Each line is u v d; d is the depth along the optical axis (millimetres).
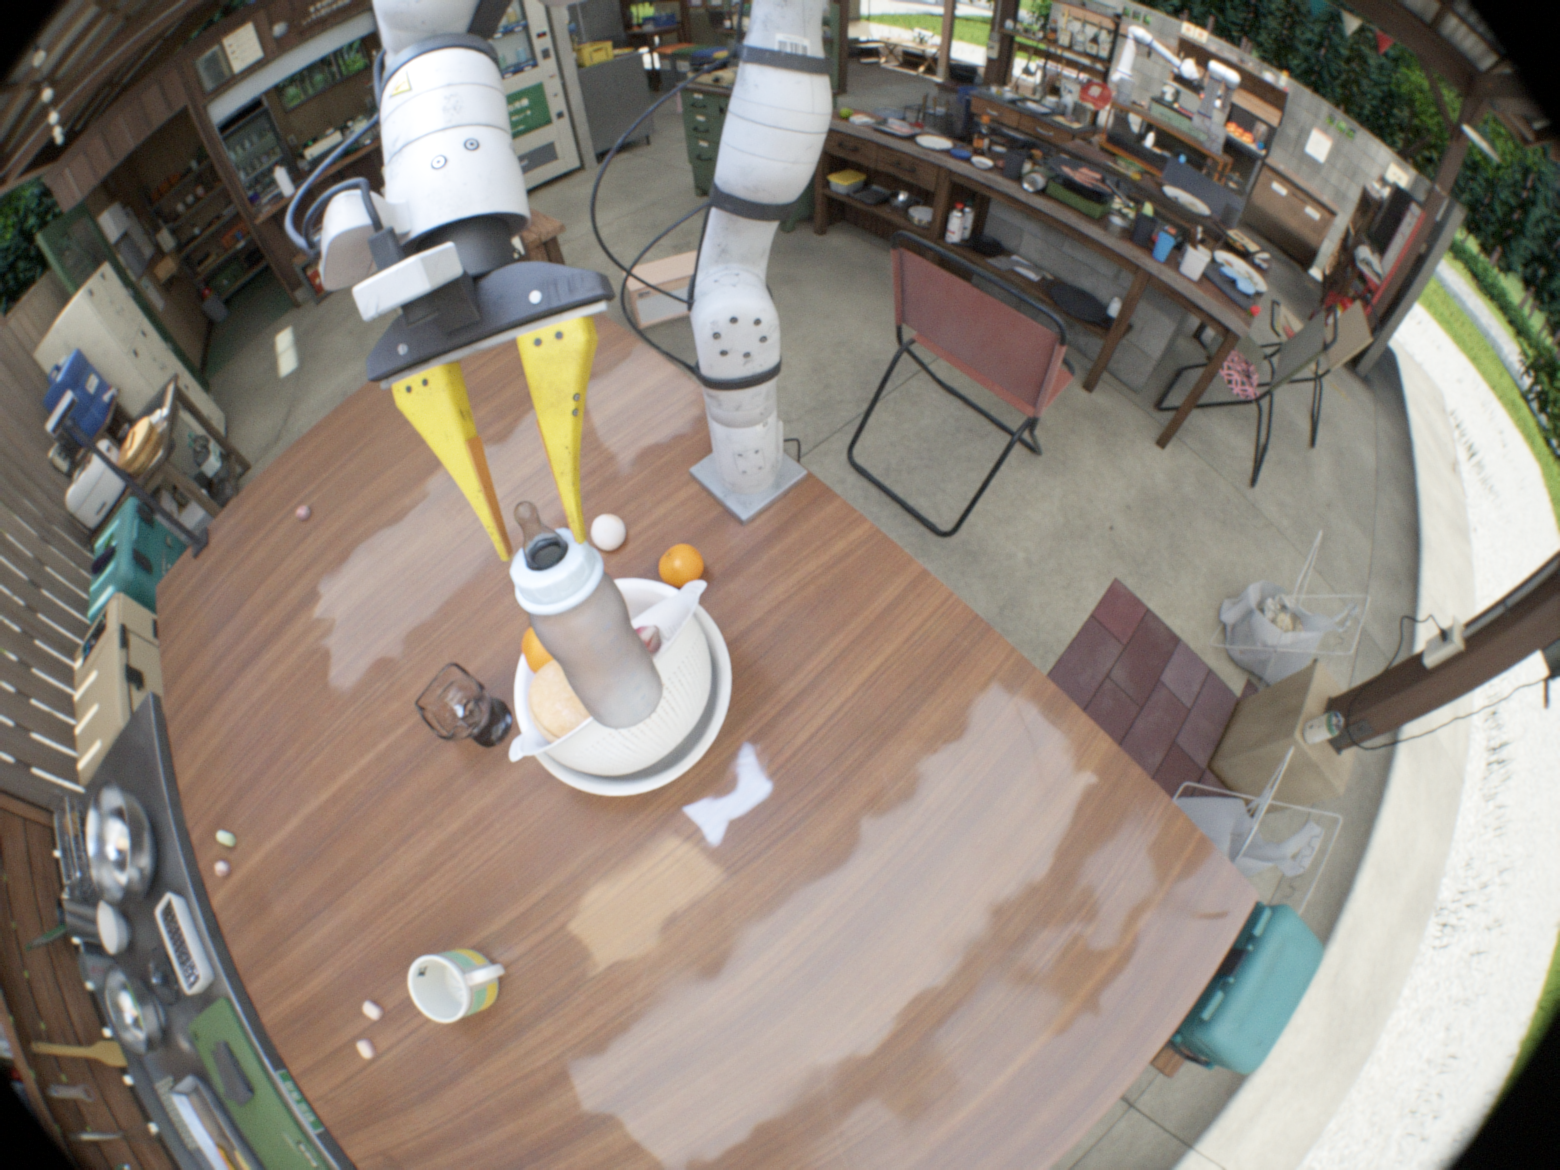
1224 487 1855
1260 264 1540
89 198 1035
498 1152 386
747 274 547
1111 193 1461
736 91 359
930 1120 418
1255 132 2644
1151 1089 875
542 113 2828
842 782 630
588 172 3427
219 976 455
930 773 629
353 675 709
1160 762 1386
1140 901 522
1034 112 2329
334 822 601
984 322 1277
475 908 558
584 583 295
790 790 629
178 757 626
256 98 2168
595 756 464
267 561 821
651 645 626
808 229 2753
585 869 587
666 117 4050
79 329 957
